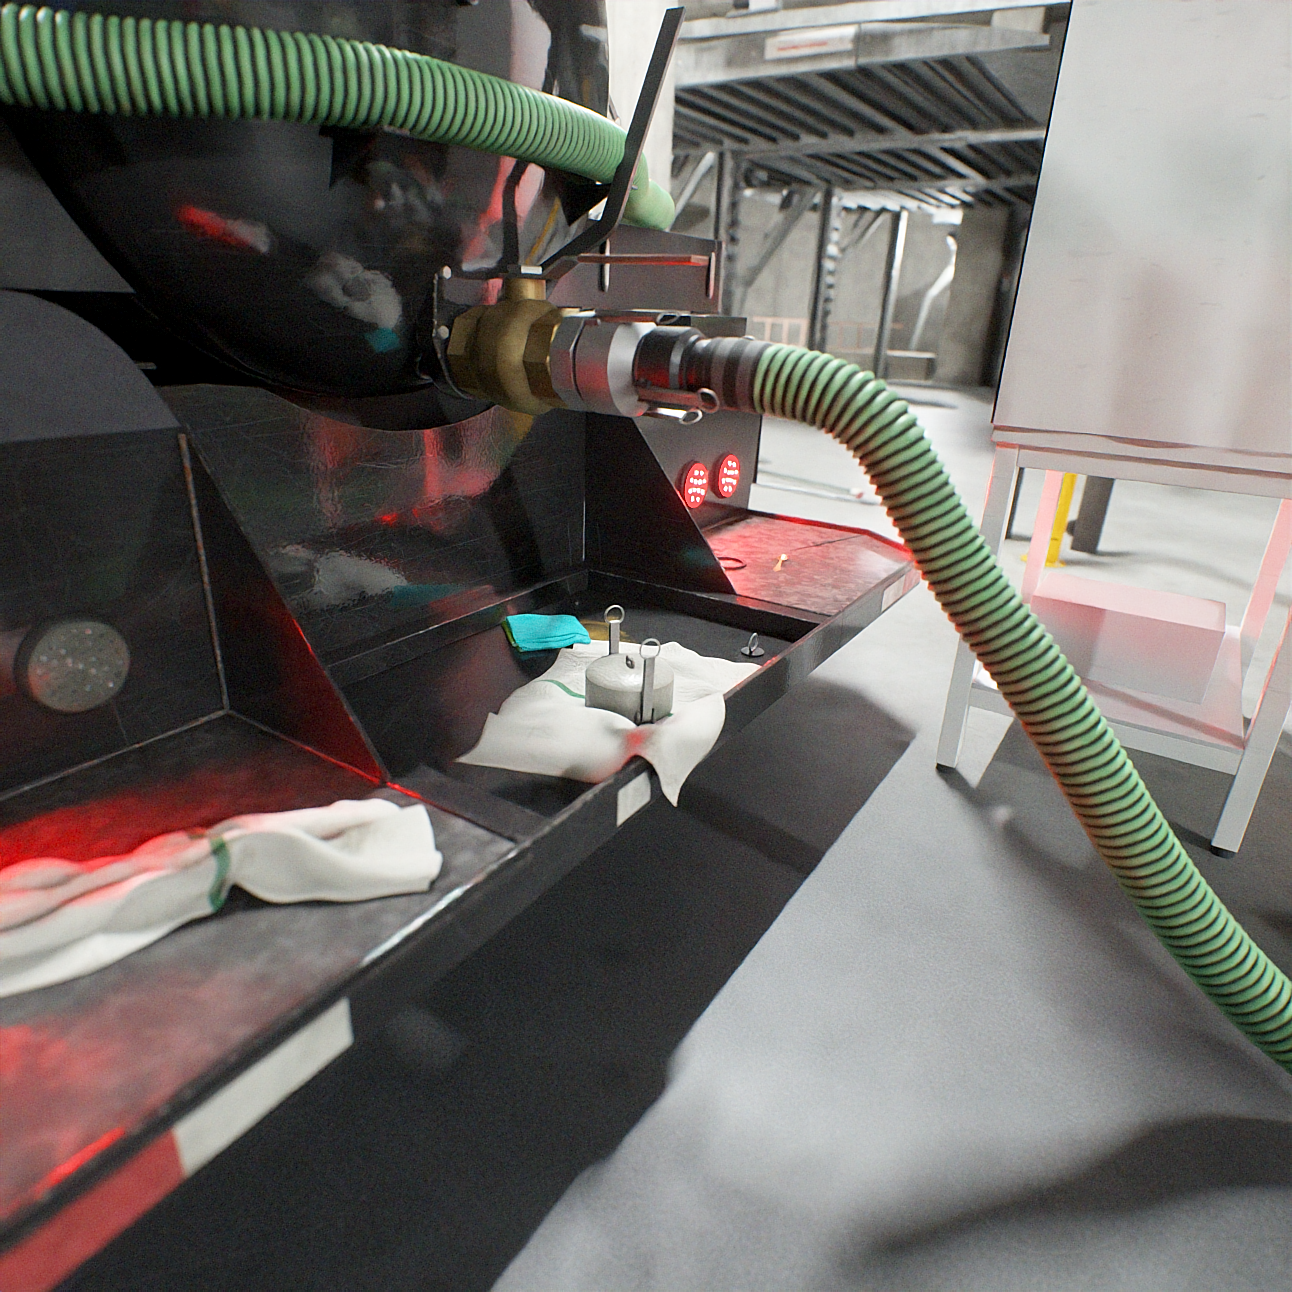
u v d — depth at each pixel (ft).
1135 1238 3.161
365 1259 2.989
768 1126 3.535
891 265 39.063
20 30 2.728
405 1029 3.931
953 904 4.917
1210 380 4.700
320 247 3.701
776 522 7.831
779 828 5.571
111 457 3.239
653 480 5.872
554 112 3.841
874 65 16.276
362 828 2.922
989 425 27.103
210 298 3.738
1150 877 3.454
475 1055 3.810
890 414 3.309
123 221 3.437
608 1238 3.087
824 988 4.268
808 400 3.428
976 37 14.596
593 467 6.120
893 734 6.881
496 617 5.474
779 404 3.506
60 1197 1.789
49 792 3.246
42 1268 1.791
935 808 5.870
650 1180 3.298
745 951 4.492
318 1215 3.125
